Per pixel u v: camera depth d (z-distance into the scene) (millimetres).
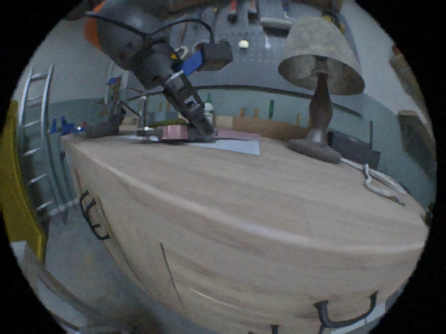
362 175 163
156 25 99
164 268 173
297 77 299
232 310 147
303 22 123
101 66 890
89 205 237
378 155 276
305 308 89
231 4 355
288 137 488
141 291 537
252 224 51
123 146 158
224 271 64
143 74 140
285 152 228
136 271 338
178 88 136
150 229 81
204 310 198
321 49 120
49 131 348
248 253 53
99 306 291
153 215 73
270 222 52
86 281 398
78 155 146
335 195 78
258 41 455
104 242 493
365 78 275
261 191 78
